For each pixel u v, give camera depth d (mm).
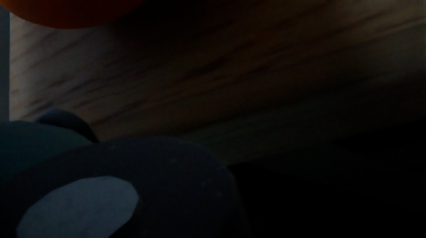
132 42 225
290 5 196
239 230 52
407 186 392
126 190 56
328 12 189
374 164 351
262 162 338
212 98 203
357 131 213
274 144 220
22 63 252
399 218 497
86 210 55
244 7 204
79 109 231
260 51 198
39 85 245
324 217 430
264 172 400
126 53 226
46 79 243
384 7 180
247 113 197
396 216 495
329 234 428
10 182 63
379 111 198
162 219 52
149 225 52
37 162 65
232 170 380
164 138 62
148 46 221
